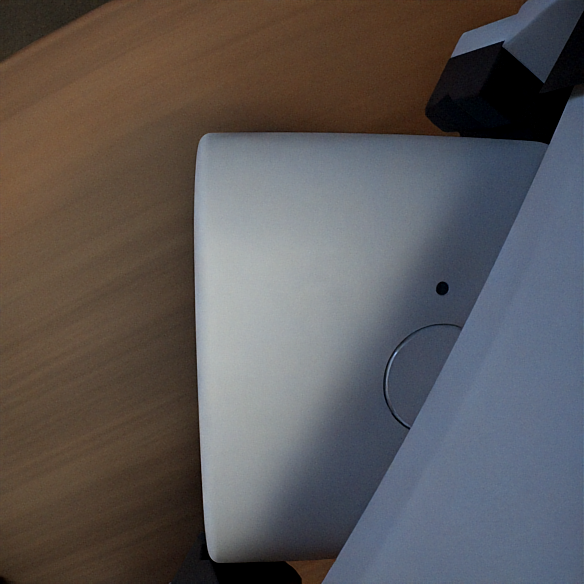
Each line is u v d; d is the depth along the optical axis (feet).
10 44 3.057
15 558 0.436
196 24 0.396
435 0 0.405
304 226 0.232
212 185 0.233
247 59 0.402
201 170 0.237
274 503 0.245
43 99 0.394
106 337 0.419
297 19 0.400
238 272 0.232
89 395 0.424
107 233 0.410
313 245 0.233
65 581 0.442
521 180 0.244
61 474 0.430
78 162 0.402
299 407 0.240
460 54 0.307
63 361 0.419
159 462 0.434
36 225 0.406
